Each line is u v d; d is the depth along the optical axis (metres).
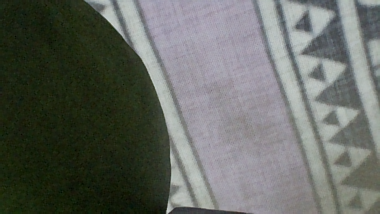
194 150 0.318
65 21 0.099
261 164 0.322
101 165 0.095
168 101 0.308
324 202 0.331
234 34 0.297
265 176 0.324
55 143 0.090
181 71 0.303
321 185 0.328
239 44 0.299
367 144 0.321
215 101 0.309
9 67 0.090
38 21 0.095
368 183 0.329
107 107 0.097
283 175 0.325
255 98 0.309
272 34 0.297
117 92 0.099
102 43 0.103
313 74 0.306
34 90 0.091
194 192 0.326
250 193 0.327
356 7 0.296
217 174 0.323
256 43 0.299
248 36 0.298
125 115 0.099
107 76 0.098
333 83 0.307
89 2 0.289
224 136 0.316
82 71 0.095
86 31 0.101
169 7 0.291
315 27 0.298
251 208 0.330
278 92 0.308
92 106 0.095
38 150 0.089
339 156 0.322
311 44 0.300
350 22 0.298
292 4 0.294
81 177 0.092
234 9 0.293
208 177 0.324
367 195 0.331
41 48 0.094
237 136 0.316
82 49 0.097
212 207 0.330
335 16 0.296
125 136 0.098
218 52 0.300
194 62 0.301
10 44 0.091
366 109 0.313
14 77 0.090
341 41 0.300
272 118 0.313
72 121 0.092
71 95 0.093
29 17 0.094
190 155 0.318
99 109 0.096
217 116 0.312
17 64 0.090
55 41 0.095
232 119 0.313
